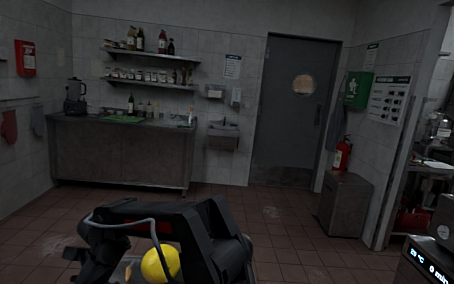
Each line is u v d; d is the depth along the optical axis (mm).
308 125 3610
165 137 2900
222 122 3433
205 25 3157
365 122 2784
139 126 2814
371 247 2483
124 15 3097
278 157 3704
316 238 2588
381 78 2558
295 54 3378
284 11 3154
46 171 2889
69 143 2853
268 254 2264
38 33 2556
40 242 2095
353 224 2585
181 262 341
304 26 3203
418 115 2181
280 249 2350
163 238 383
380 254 2444
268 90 3474
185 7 3101
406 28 2296
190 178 3322
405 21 2317
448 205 1088
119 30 3134
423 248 1099
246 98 3386
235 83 3335
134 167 2969
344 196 2503
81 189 3052
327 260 2271
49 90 2806
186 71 3045
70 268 1868
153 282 731
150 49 3198
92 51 3178
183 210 341
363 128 2810
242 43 3223
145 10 3093
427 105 3500
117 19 3105
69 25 3056
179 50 3214
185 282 341
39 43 2584
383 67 2567
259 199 3313
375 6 2805
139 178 3003
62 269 1848
